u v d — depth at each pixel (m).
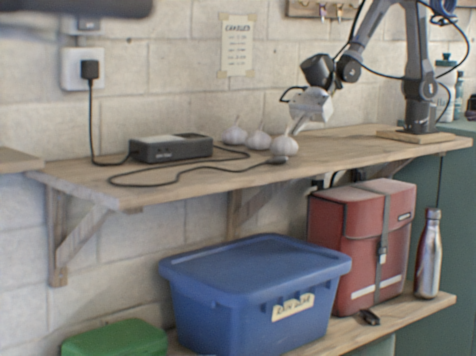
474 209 2.168
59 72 1.480
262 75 1.880
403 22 2.259
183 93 1.711
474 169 2.152
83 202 1.576
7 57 1.399
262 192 1.783
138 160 1.519
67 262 1.525
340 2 2.013
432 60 2.409
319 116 1.700
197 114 1.753
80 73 1.467
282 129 1.969
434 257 2.023
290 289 1.600
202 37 1.720
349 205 1.830
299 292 1.644
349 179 2.216
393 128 2.136
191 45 1.702
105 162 1.508
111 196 1.235
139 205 1.253
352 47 1.802
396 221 1.979
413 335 2.385
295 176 1.520
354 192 1.930
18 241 1.486
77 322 1.623
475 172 2.151
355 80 1.791
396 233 2.014
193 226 1.810
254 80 1.863
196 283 1.582
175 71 1.683
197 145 1.564
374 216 1.901
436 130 2.047
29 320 1.537
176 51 1.675
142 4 0.547
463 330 2.246
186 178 1.388
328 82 1.763
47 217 1.518
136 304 1.730
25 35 0.582
